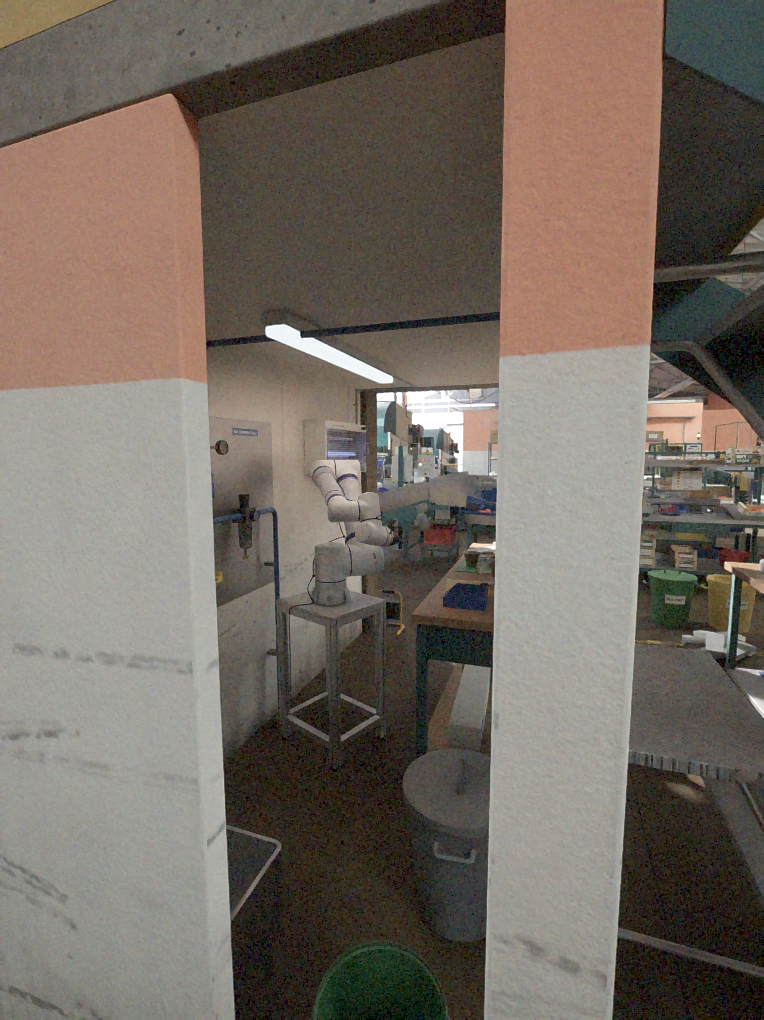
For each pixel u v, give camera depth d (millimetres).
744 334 1203
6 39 765
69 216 753
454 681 2474
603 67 497
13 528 867
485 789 1504
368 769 2268
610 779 566
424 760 1654
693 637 3676
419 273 1361
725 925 1498
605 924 584
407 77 649
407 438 15682
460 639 1820
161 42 668
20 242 793
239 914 1145
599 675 558
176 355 711
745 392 1261
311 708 2616
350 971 1187
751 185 851
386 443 13488
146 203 702
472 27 573
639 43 485
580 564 553
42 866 938
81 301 762
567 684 571
